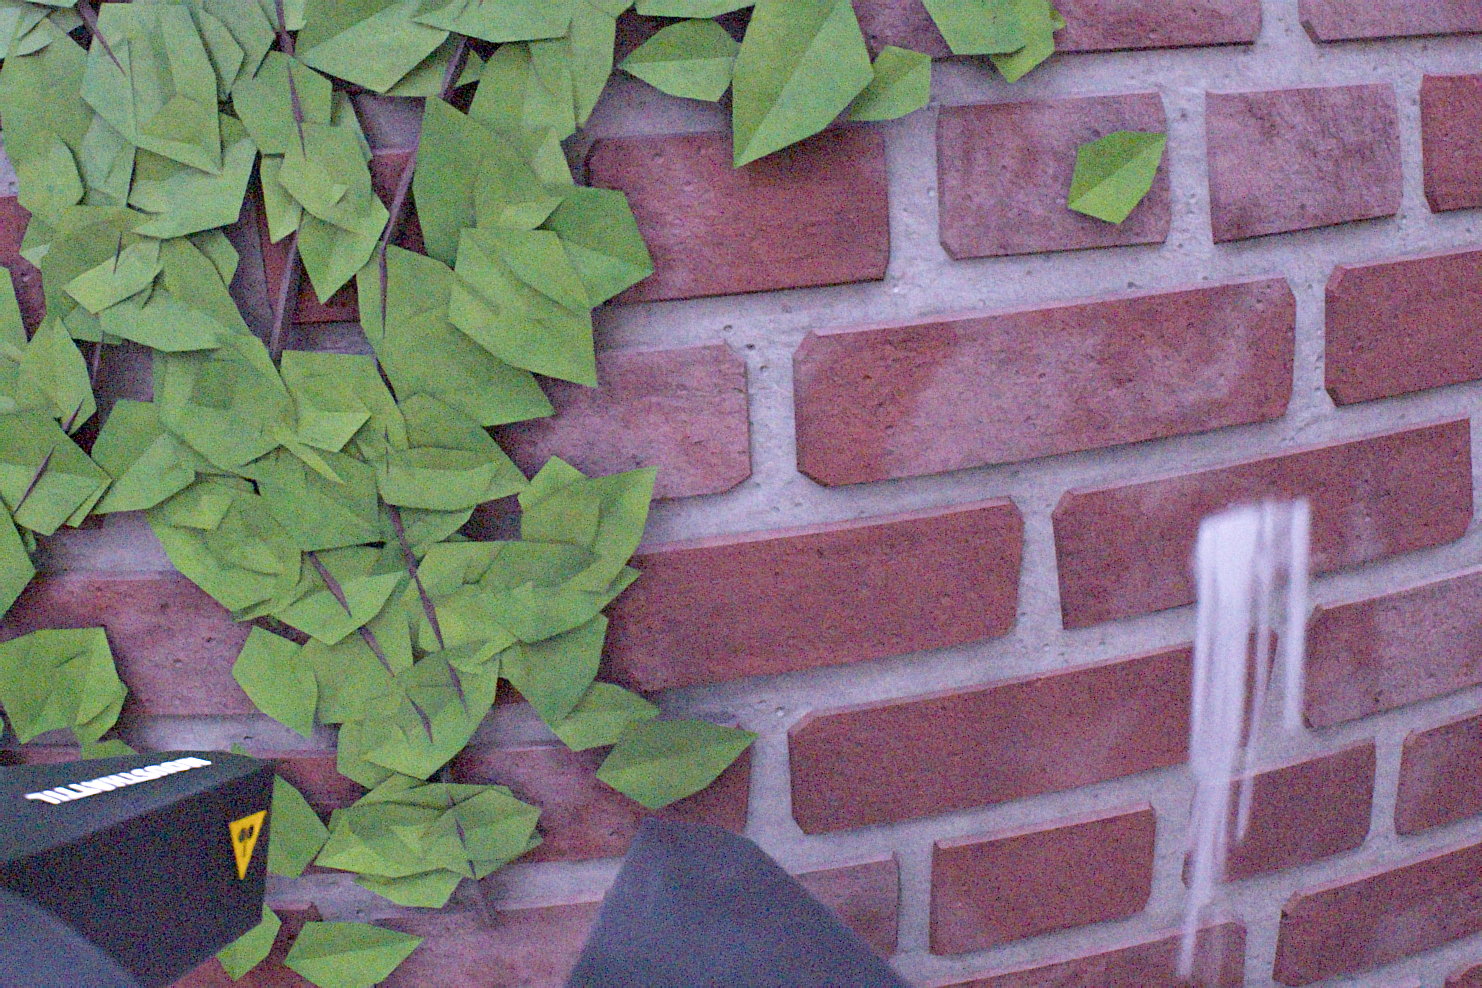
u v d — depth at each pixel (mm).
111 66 311
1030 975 339
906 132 330
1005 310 330
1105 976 340
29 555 324
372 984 321
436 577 320
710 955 77
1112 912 338
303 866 323
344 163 315
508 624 320
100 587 321
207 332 315
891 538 330
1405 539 339
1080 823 337
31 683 316
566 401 326
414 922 329
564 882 334
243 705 324
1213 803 337
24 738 318
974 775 336
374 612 319
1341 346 335
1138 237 332
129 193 312
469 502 319
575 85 318
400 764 321
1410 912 345
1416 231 338
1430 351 336
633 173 324
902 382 328
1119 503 334
